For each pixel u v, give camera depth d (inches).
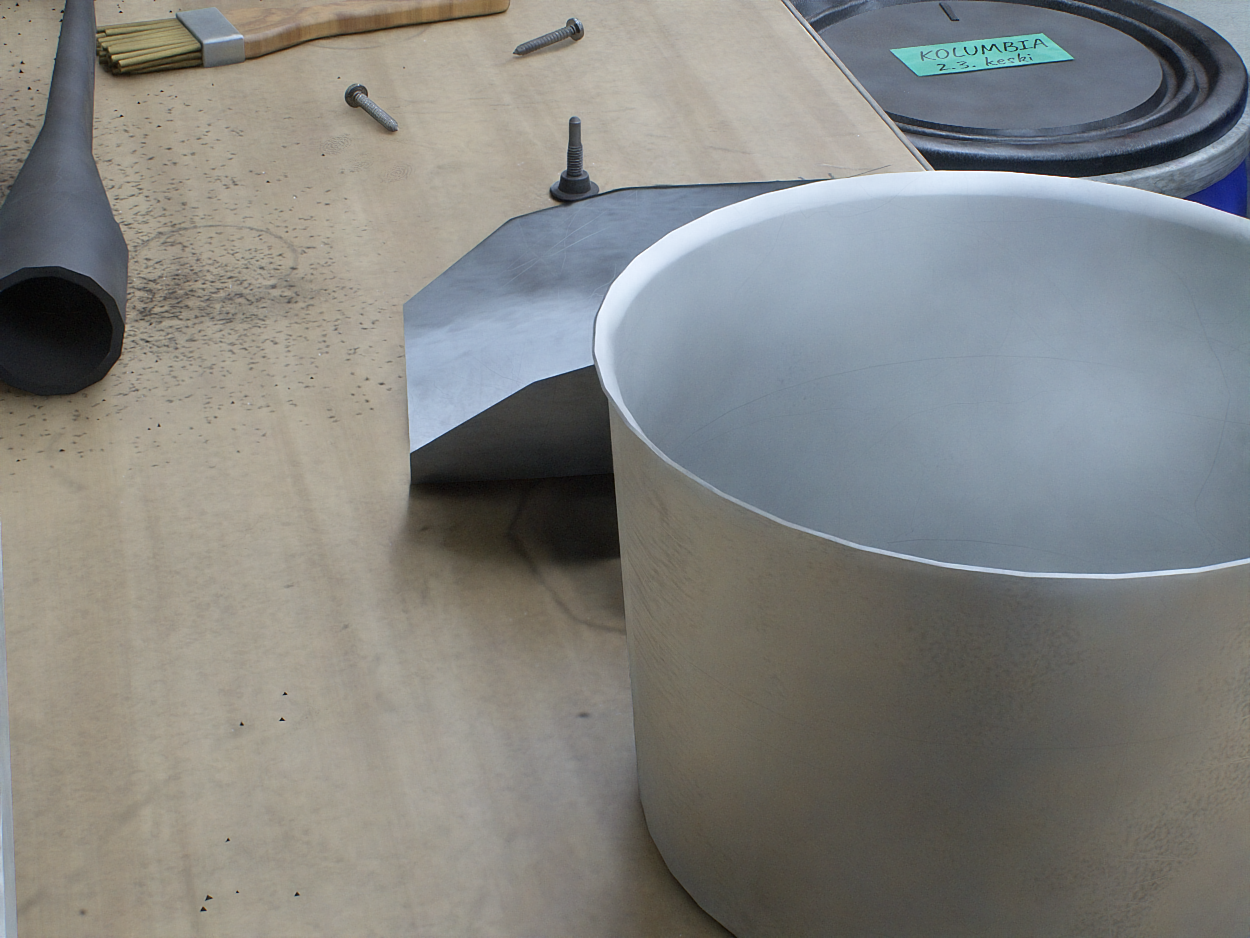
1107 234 22.53
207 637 24.25
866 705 17.98
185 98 36.31
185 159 34.37
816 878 19.24
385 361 29.27
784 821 19.11
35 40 38.28
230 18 38.12
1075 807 18.17
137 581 25.10
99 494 26.56
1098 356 23.06
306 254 31.78
